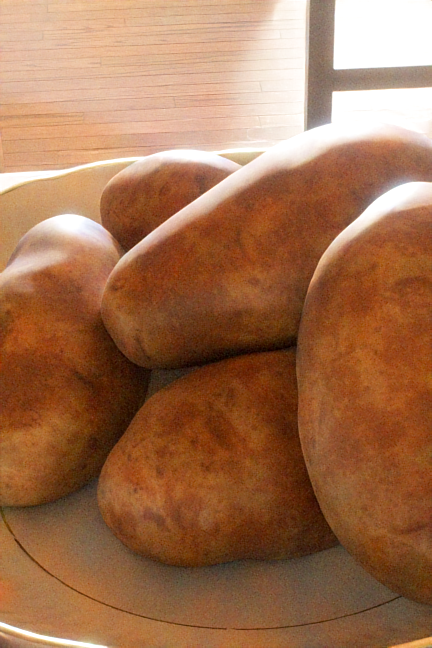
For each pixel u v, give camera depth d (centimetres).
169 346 39.1
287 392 37.2
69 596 36.5
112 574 38.5
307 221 37.7
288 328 38.4
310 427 34.1
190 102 285.8
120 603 36.8
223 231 38.3
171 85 293.2
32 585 36.6
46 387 38.9
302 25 320.1
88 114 281.8
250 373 37.7
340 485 33.3
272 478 36.3
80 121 279.2
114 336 39.5
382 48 308.0
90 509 41.2
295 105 283.8
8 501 39.0
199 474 36.2
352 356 33.2
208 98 287.3
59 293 40.5
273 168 39.0
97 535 40.1
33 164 263.6
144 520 36.5
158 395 38.5
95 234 43.2
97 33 318.1
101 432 39.5
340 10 327.6
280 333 38.6
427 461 32.6
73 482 39.5
